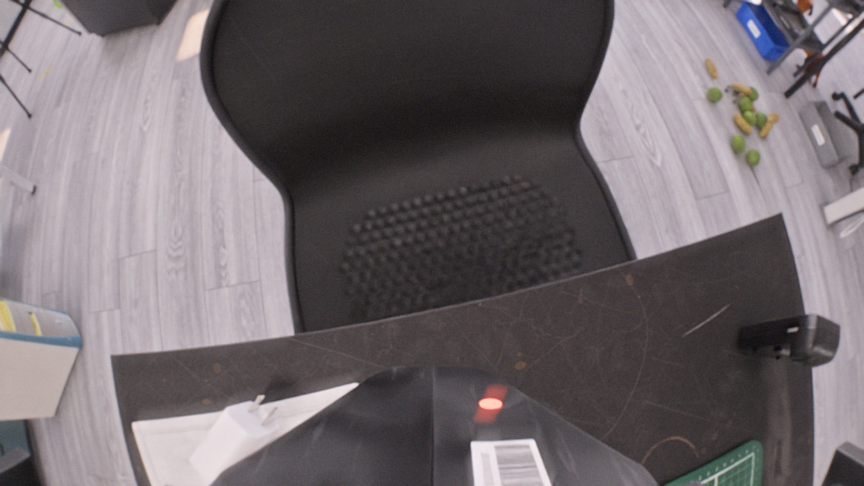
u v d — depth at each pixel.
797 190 1.044
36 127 1.287
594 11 0.388
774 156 1.087
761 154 1.089
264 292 1.021
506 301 0.267
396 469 0.055
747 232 0.272
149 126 1.200
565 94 0.505
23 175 1.208
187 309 1.012
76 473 0.835
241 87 0.384
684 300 0.260
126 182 1.141
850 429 0.737
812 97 1.178
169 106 1.218
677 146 1.101
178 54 1.295
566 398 0.247
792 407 0.221
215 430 0.201
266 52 0.367
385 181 0.572
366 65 0.428
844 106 1.173
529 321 0.263
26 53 1.538
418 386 0.091
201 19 1.346
